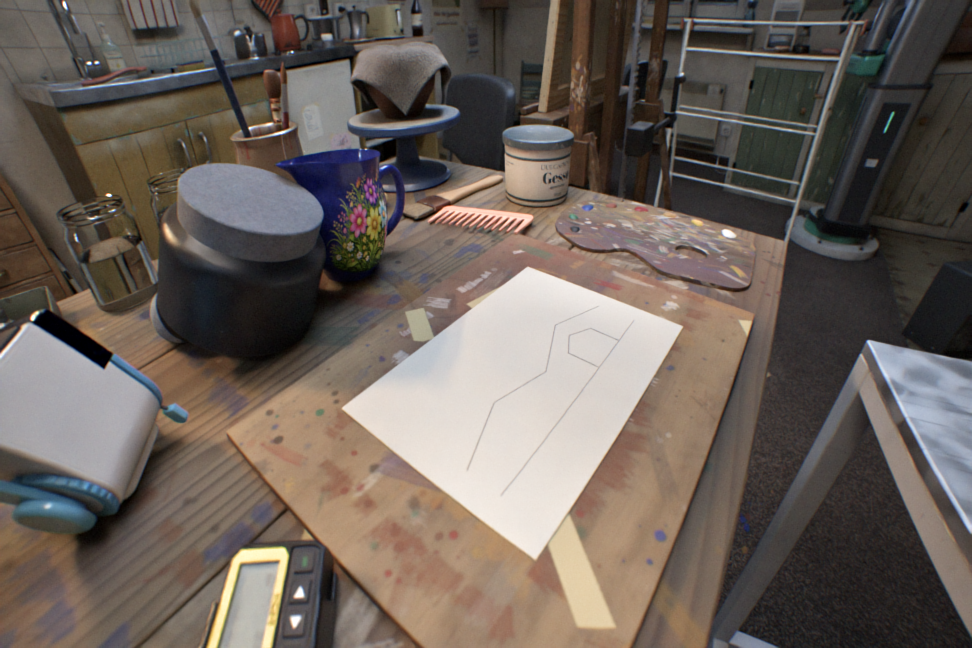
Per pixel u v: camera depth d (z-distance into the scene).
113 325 0.454
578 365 0.364
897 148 1.917
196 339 0.350
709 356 0.368
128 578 0.237
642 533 0.246
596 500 0.266
